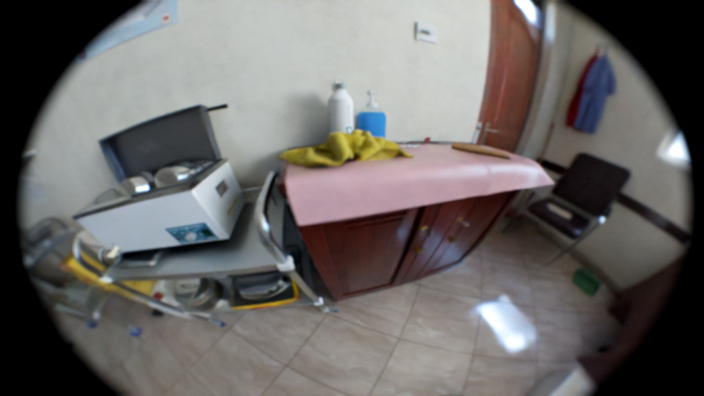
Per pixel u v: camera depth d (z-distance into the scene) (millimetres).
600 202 639
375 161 352
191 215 300
